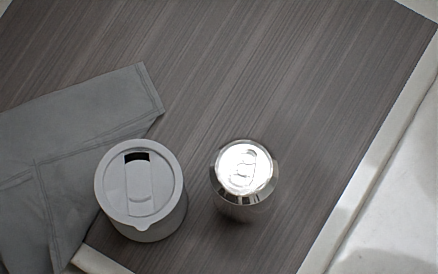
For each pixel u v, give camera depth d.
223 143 1.181
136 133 1.175
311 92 1.193
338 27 1.211
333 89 1.194
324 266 1.147
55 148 1.181
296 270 1.145
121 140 1.178
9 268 1.148
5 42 1.215
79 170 1.174
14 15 1.223
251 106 1.191
